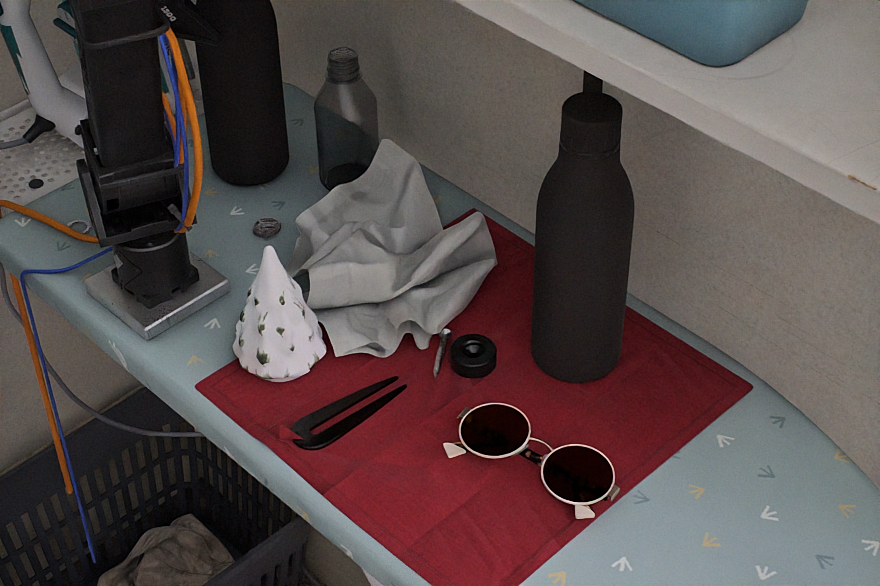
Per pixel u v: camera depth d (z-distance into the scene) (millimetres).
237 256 1334
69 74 1528
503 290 1295
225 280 1289
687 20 904
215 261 1330
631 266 1326
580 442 1164
